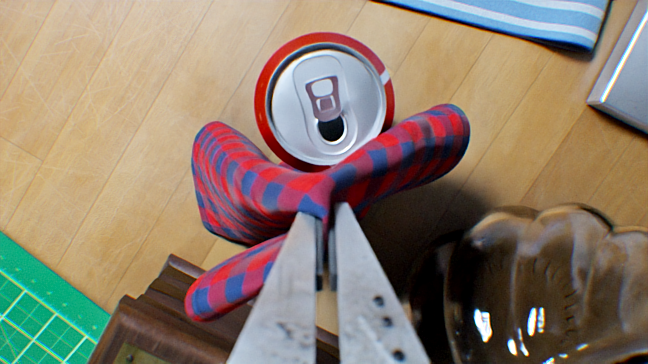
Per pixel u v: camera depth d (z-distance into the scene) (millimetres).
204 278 190
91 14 296
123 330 222
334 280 118
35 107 302
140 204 315
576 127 321
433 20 306
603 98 302
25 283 316
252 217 208
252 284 160
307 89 192
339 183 143
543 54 313
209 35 301
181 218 318
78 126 305
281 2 300
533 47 312
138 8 296
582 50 312
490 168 323
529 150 322
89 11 295
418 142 191
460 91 314
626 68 299
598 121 321
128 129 307
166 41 300
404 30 306
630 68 299
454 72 312
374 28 305
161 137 309
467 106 316
